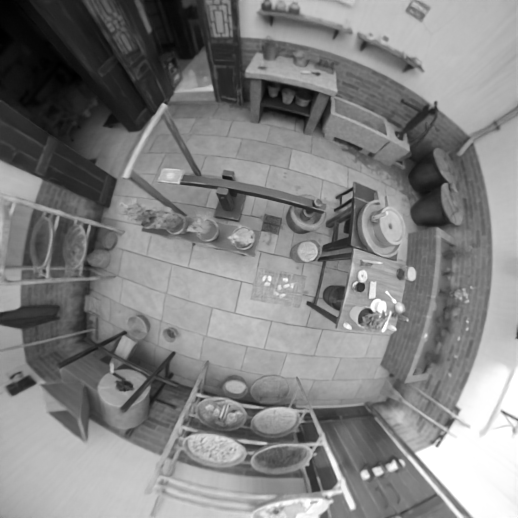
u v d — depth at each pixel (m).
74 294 1.434
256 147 1.770
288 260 1.699
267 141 1.776
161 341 1.650
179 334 1.656
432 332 1.217
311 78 1.010
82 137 1.825
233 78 1.361
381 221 0.915
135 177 0.772
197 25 1.307
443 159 1.165
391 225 0.958
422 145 1.415
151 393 1.292
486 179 0.771
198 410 1.108
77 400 0.555
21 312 0.702
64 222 1.168
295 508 0.336
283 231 1.714
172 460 0.649
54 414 0.469
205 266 1.696
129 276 1.689
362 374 1.620
